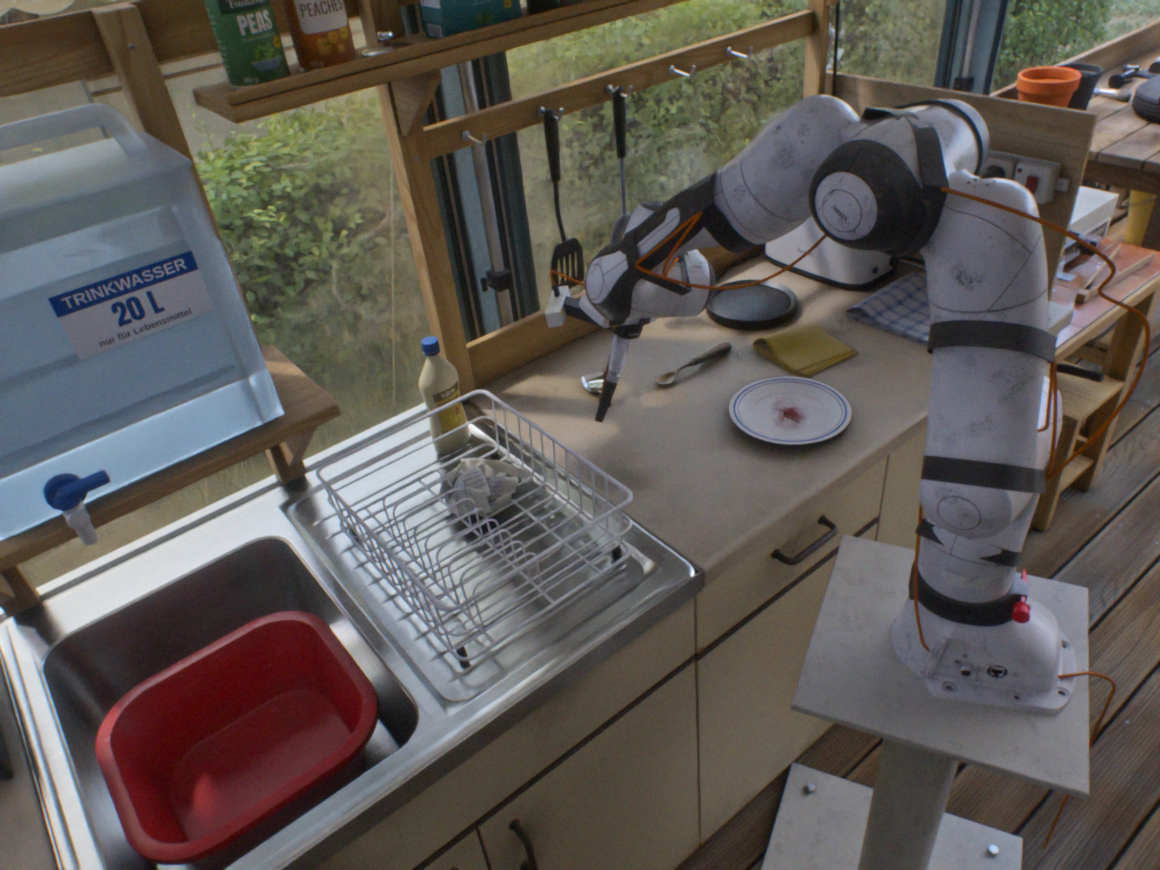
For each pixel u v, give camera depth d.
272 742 1.193
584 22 1.212
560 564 1.206
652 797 1.396
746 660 1.401
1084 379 2.226
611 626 1.095
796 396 1.466
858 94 1.789
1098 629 2.045
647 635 1.172
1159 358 2.918
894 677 1.116
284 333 3.679
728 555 1.188
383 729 1.197
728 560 1.193
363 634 1.128
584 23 1.213
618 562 1.162
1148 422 2.649
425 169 1.312
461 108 1.423
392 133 1.274
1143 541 2.255
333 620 1.239
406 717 1.095
